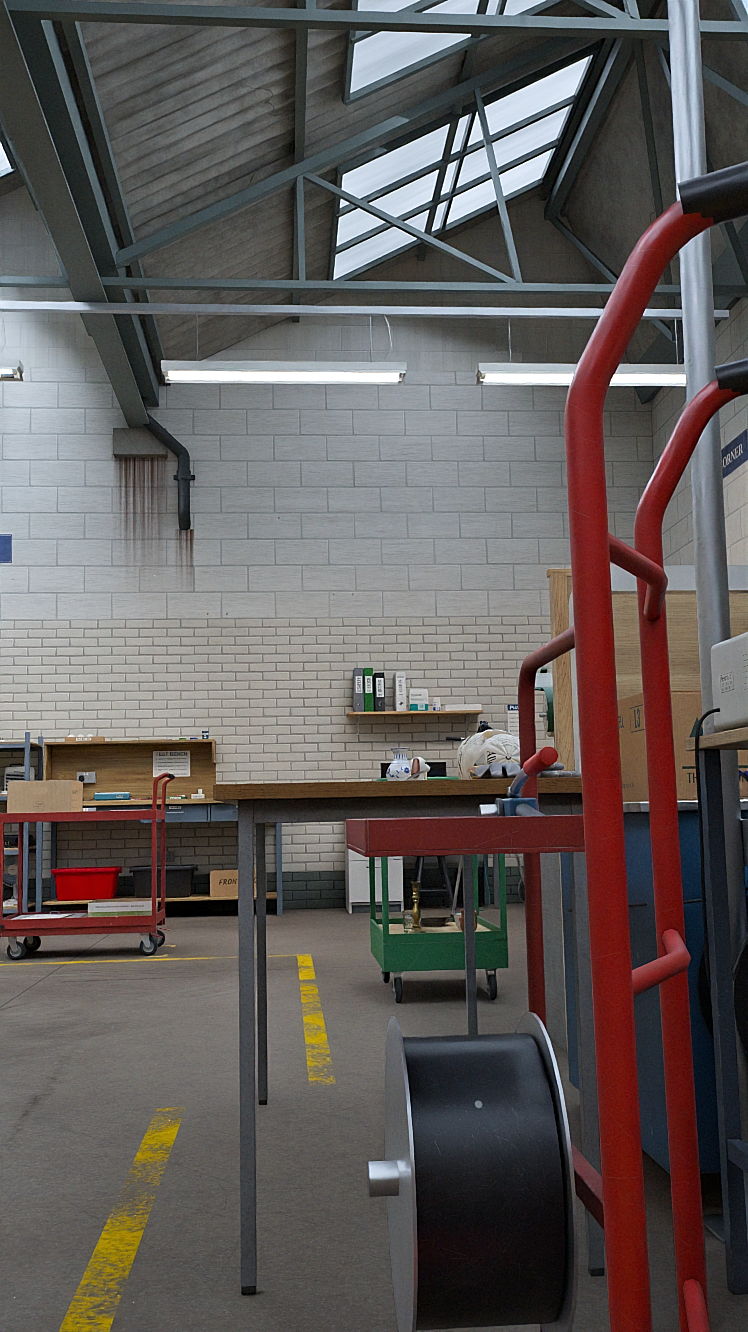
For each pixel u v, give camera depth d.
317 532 10.490
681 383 8.170
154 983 5.713
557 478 10.712
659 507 1.126
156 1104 3.285
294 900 10.116
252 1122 1.995
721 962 1.983
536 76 8.678
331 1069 3.681
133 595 10.305
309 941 7.475
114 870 9.522
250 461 10.518
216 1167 2.680
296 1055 3.913
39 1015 4.847
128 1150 2.835
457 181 9.654
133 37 6.157
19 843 7.372
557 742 3.933
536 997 1.709
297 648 10.360
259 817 2.055
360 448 10.606
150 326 9.273
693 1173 1.058
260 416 10.570
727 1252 1.946
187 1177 2.611
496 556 10.587
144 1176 2.626
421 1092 1.396
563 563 10.628
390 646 10.425
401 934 4.941
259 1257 2.129
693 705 2.860
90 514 10.356
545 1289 1.352
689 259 2.412
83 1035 4.370
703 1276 1.050
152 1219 2.343
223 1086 3.485
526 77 8.672
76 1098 3.379
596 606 0.779
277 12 5.272
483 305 10.843
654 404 10.757
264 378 7.883
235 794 2.016
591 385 0.795
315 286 7.928
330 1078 3.555
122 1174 2.645
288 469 10.535
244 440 10.534
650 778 1.104
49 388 10.455
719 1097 1.971
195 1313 1.896
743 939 2.260
